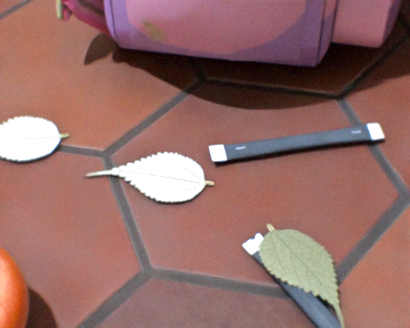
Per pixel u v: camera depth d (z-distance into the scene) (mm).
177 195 469
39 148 496
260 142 491
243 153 487
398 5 519
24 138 503
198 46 491
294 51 505
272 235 445
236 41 479
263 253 434
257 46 488
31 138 502
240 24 464
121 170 484
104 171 483
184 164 487
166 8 465
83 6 538
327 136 495
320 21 492
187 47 496
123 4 501
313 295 417
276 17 469
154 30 492
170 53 543
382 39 519
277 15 468
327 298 416
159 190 473
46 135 504
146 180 478
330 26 506
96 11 550
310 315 411
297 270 427
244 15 459
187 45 493
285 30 482
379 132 501
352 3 498
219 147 490
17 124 511
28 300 384
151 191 471
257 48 491
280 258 432
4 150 495
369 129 502
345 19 507
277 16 469
